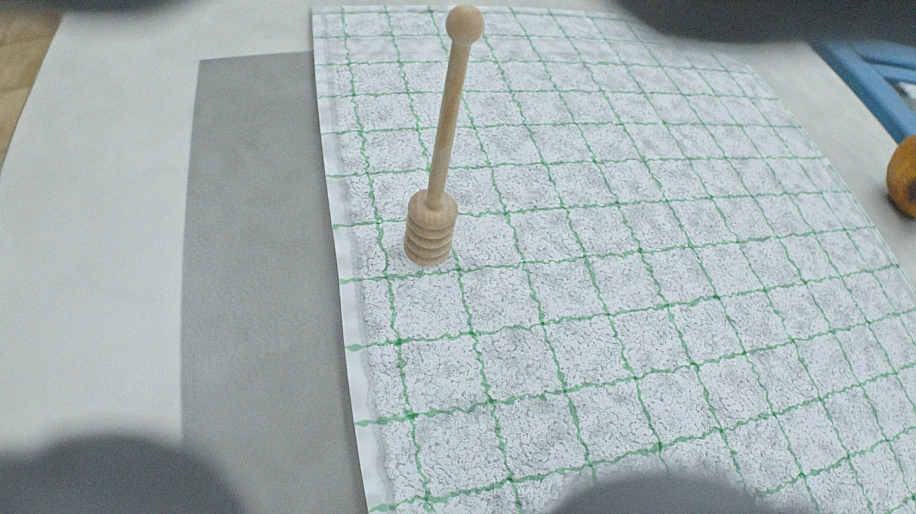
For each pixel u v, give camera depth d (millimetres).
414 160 293
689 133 347
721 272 280
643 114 351
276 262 249
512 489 200
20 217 240
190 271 239
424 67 344
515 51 370
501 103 333
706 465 215
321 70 328
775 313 269
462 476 201
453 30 176
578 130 329
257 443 200
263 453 198
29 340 205
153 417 198
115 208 252
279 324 231
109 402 198
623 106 352
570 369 234
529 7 422
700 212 304
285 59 339
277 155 288
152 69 318
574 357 237
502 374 228
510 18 398
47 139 272
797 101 413
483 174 294
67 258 231
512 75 353
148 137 283
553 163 308
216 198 265
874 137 408
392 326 234
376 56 344
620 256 275
